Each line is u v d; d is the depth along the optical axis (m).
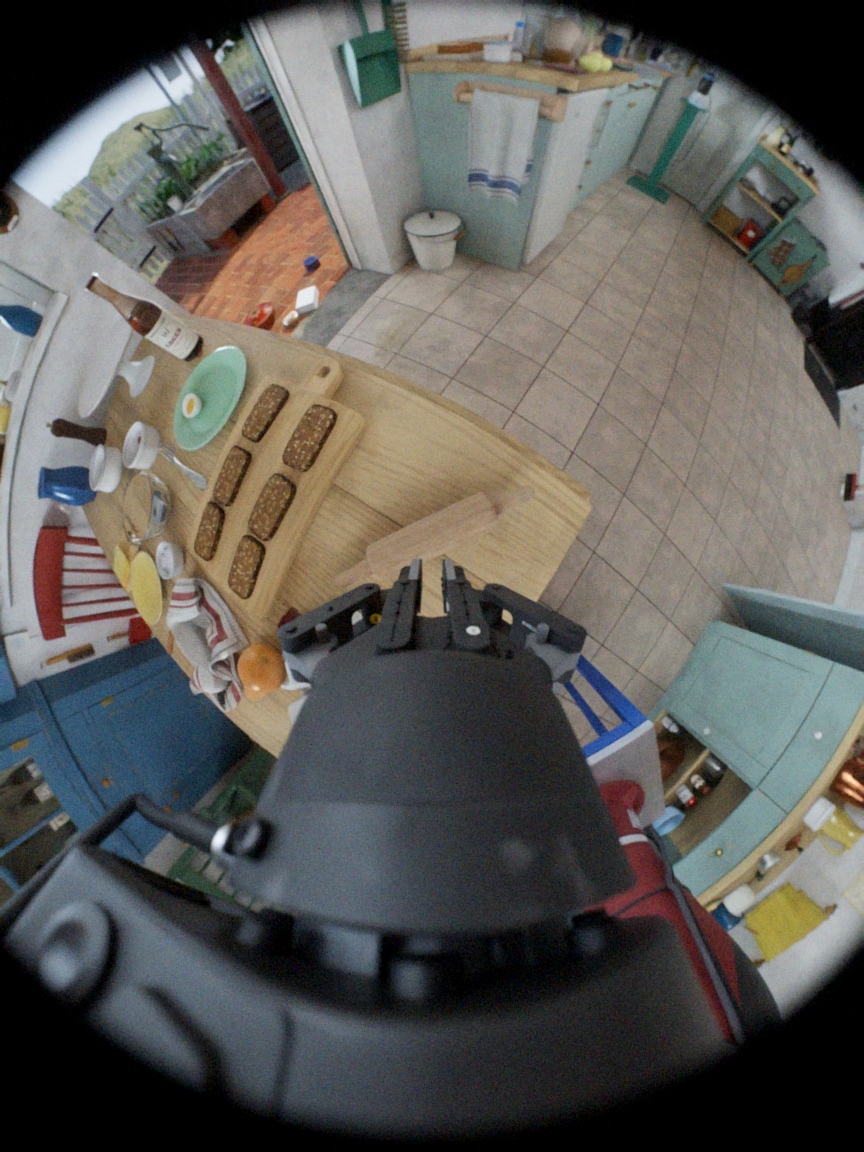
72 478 0.275
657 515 0.936
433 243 0.695
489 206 0.544
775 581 0.862
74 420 0.268
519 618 0.114
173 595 0.281
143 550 0.344
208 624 0.334
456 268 0.890
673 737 0.917
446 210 0.628
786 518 0.812
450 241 0.698
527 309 0.893
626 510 0.951
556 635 0.097
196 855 0.534
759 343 0.685
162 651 0.881
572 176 0.370
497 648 0.090
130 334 0.198
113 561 0.362
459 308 0.921
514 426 0.965
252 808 0.768
